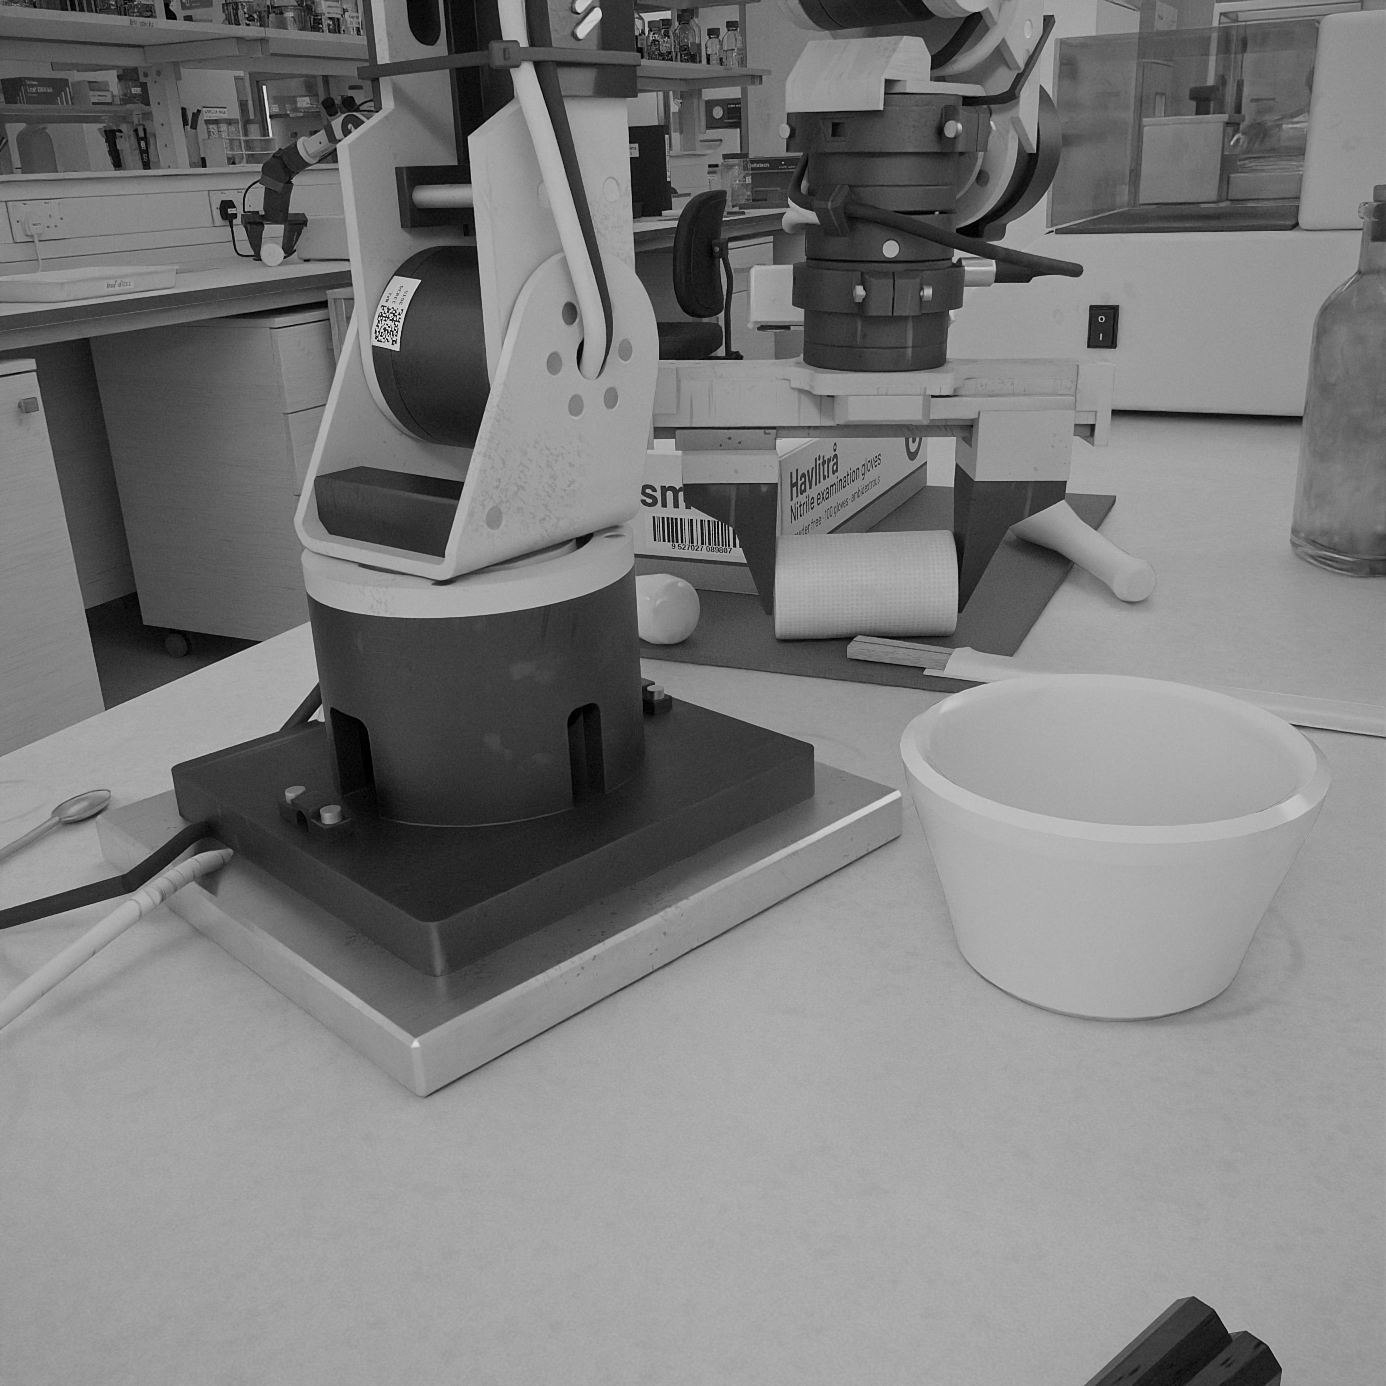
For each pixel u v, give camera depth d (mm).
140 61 3463
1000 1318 255
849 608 574
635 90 373
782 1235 276
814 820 411
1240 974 356
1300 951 364
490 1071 330
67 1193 297
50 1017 359
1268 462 906
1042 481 554
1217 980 335
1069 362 551
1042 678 390
